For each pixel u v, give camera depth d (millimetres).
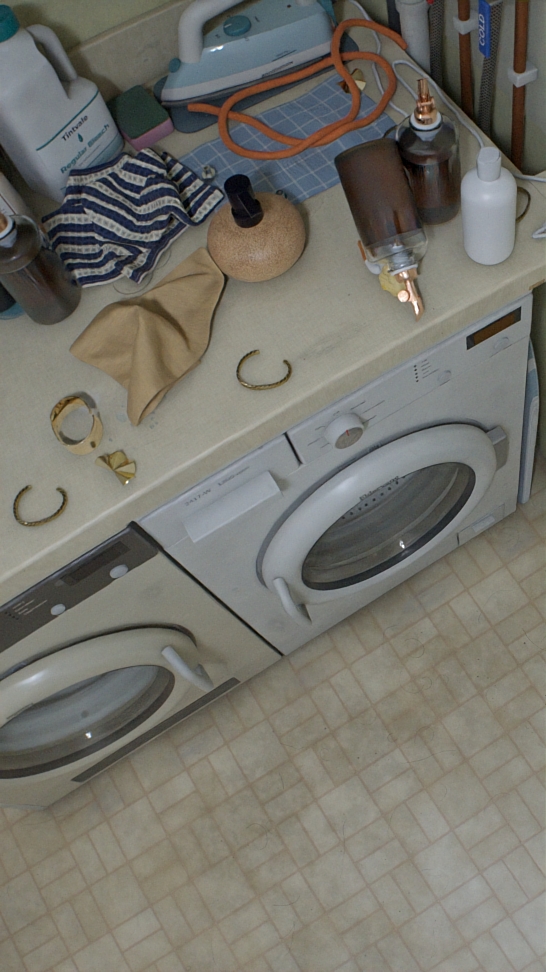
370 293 999
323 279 1006
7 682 1072
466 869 1612
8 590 887
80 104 972
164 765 1674
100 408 940
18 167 1013
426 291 1000
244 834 1628
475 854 1622
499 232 954
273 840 1625
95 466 913
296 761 1683
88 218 1018
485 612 1802
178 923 1561
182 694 1420
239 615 1419
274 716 1716
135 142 1070
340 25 1106
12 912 1554
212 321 984
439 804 1657
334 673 1751
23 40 871
